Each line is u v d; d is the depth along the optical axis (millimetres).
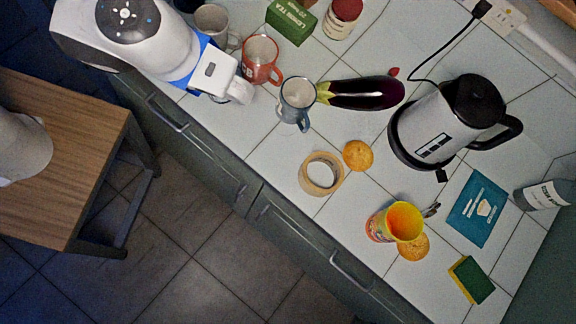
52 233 887
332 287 1364
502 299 869
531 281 874
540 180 979
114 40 422
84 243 1001
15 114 857
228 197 1373
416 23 970
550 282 824
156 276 1500
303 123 899
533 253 917
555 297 783
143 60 457
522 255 910
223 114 868
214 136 855
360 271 948
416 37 1003
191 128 982
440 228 889
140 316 1451
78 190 924
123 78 1065
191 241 1561
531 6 771
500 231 917
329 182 870
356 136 915
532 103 923
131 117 1026
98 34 426
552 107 896
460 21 885
